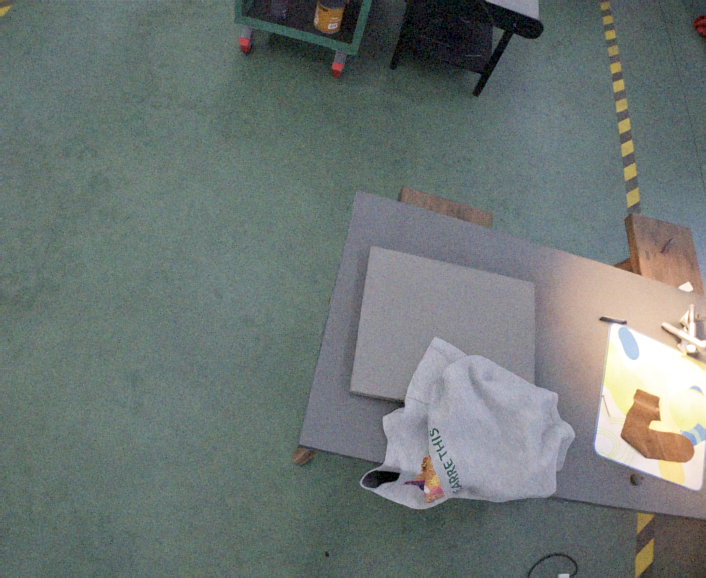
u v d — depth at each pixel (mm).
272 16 2043
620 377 1108
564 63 2541
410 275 1084
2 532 1245
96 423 1424
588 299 1178
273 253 1761
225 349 1594
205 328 1608
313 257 1785
